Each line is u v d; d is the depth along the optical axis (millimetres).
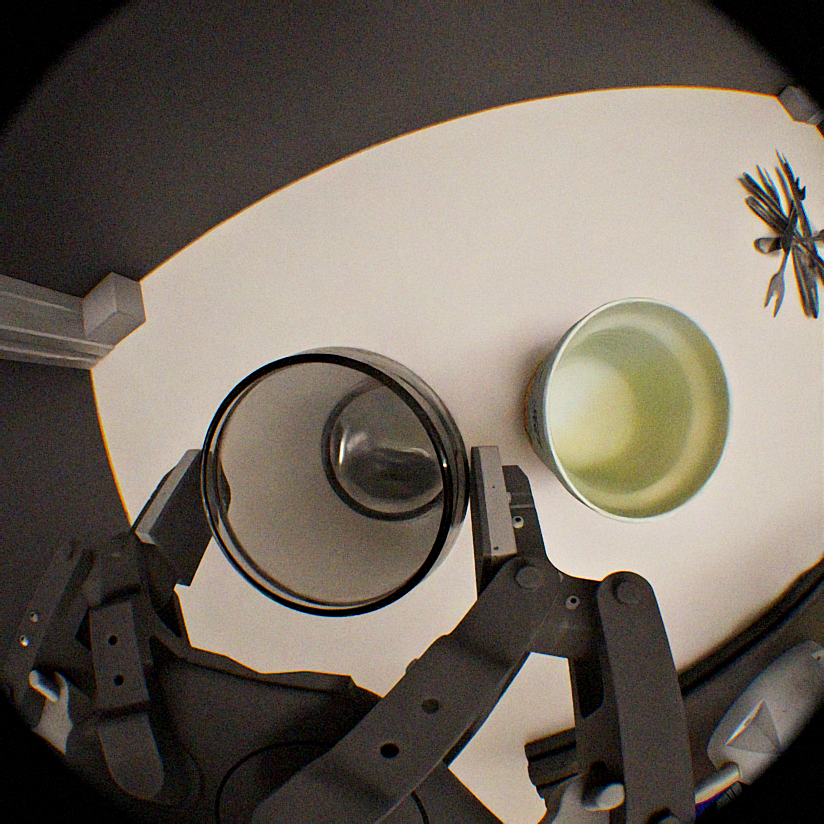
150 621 60
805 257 192
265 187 228
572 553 215
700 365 128
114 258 206
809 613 148
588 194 217
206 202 211
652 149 211
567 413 206
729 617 200
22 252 134
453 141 226
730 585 201
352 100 180
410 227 228
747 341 204
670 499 125
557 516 217
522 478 97
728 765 115
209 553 238
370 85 172
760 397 202
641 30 139
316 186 234
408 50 151
